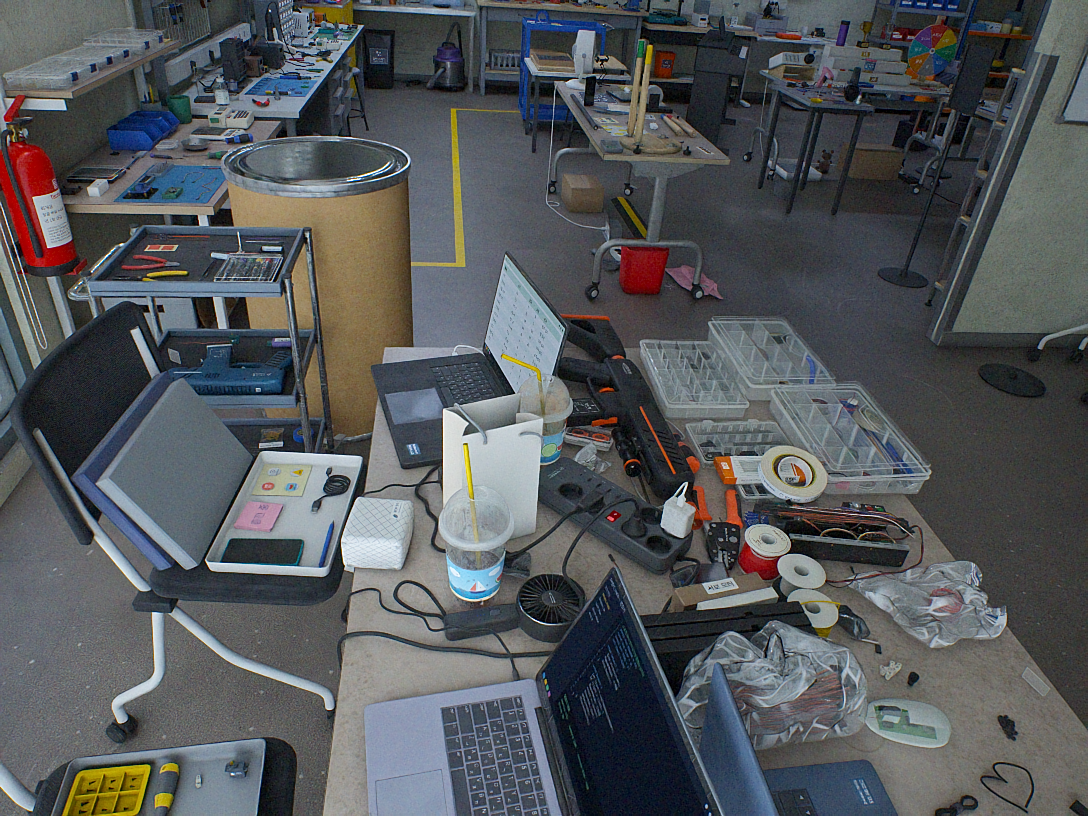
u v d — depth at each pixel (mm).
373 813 816
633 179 5582
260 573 1446
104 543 1378
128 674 1766
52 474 1257
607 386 1604
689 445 1476
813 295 3969
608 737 809
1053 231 3290
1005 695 1020
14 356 2360
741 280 4073
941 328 3528
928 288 4171
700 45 6000
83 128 2732
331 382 2462
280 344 2147
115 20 2992
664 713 743
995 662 1068
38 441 1242
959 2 8079
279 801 1082
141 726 1656
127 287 1699
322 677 1800
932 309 3926
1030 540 2402
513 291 1538
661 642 938
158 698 1718
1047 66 2878
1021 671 1057
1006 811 878
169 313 2617
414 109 7095
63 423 1346
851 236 4832
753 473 1351
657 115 4125
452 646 1031
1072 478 2711
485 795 844
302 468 1719
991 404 3126
